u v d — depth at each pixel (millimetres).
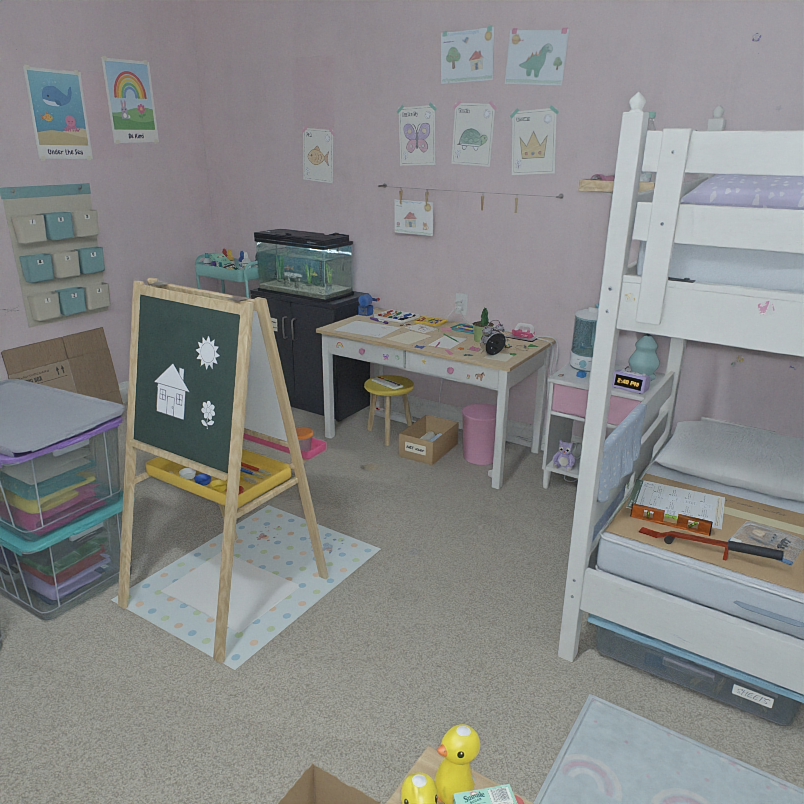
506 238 3415
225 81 4093
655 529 2081
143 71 3888
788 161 1484
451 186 3493
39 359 3697
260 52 3891
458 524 2955
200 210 4417
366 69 3557
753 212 1547
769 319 1595
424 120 3463
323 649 2238
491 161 3337
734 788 1785
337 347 3527
